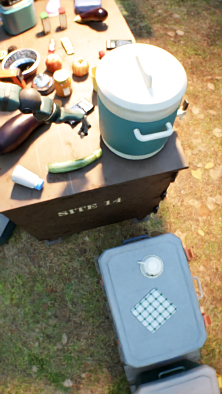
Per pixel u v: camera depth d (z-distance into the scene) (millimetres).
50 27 1245
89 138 1080
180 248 1331
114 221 1655
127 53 792
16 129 985
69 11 1341
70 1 1376
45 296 1708
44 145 1072
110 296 1264
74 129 1093
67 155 1058
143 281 1291
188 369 1210
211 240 1813
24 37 1276
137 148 952
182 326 1221
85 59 1129
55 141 1077
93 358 1585
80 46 1241
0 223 1626
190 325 1221
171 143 1073
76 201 1149
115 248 1335
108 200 1244
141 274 1301
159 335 1210
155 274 1270
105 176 1031
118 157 1055
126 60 782
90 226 1622
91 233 1835
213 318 1654
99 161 1050
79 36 1266
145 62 729
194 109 2129
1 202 1002
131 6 2566
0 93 699
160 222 1856
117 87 750
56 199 1018
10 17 1154
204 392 1106
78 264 1770
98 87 783
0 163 1051
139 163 1047
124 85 751
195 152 2012
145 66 725
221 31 2464
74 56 1219
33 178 979
